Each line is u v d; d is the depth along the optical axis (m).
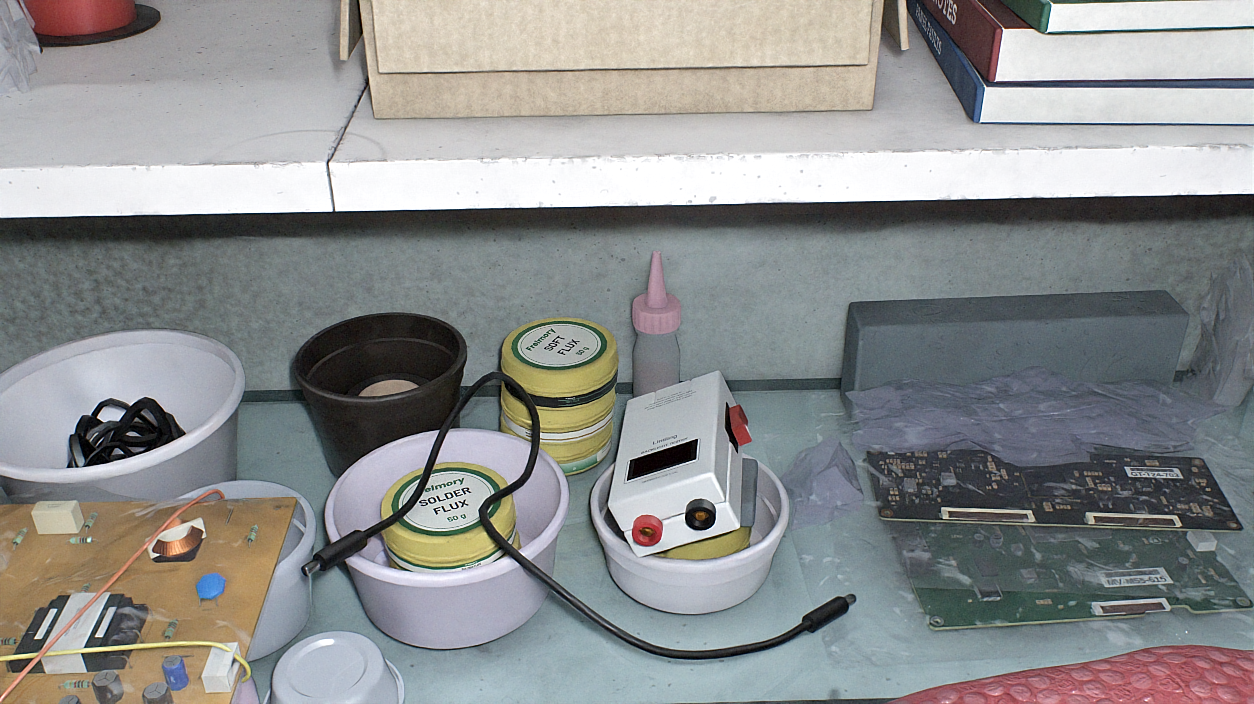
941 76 0.514
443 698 0.567
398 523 0.580
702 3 0.447
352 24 0.470
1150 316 0.710
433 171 0.439
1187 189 0.451
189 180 0.439
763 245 0.739
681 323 0.766
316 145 0.452
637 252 0.739
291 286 0.746
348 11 0.459
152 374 0.687
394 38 0.449
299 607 0.579
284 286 0.745
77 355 0.671
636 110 0.476
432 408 0.665
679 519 0.556
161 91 0.508
